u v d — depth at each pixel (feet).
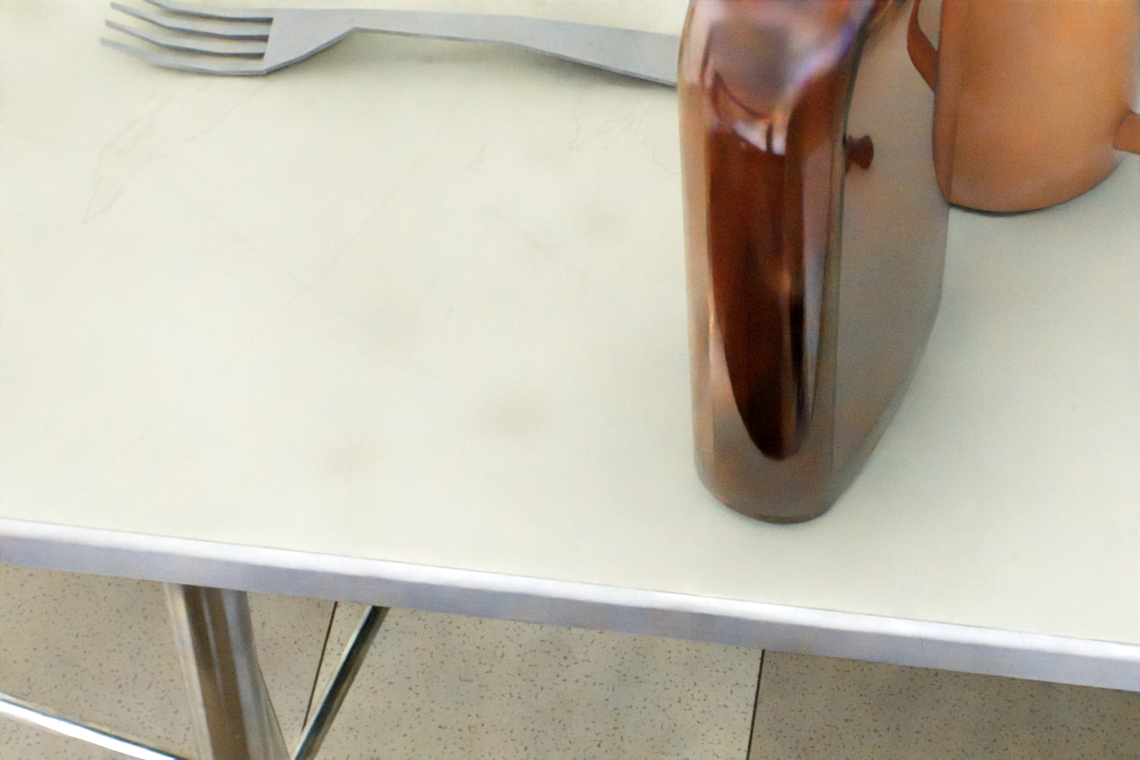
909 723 4.835
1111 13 2.171
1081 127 2.281
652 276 2.329
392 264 2.337
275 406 2.246
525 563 2.154
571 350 2.281
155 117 2.439
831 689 4.877
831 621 2.130
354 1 2.526
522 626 4.957
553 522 2.177
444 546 2.163
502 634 4.946
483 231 2.359
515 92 2.457
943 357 2.276
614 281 2.325
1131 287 2.321
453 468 2.209
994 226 2.362
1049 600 2.132
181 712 4.849
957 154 2.306
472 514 2.182
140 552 2.178
